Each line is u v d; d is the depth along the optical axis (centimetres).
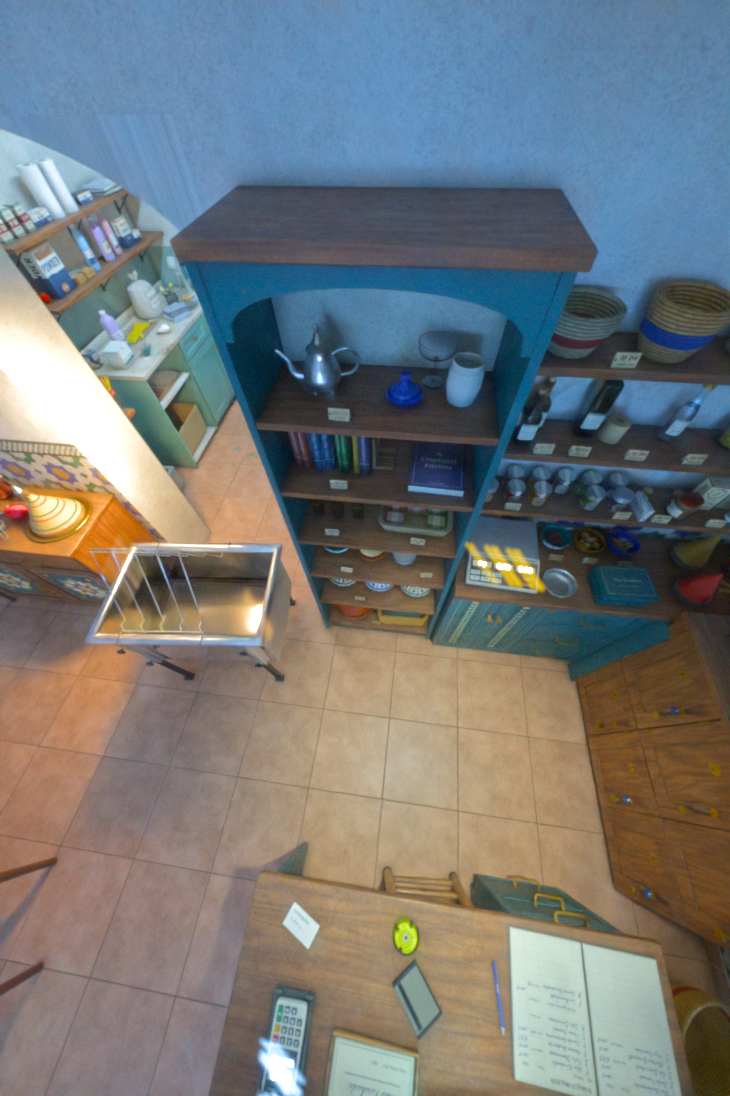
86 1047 140.0
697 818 120.3
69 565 178.9
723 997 142.2
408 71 62.2
